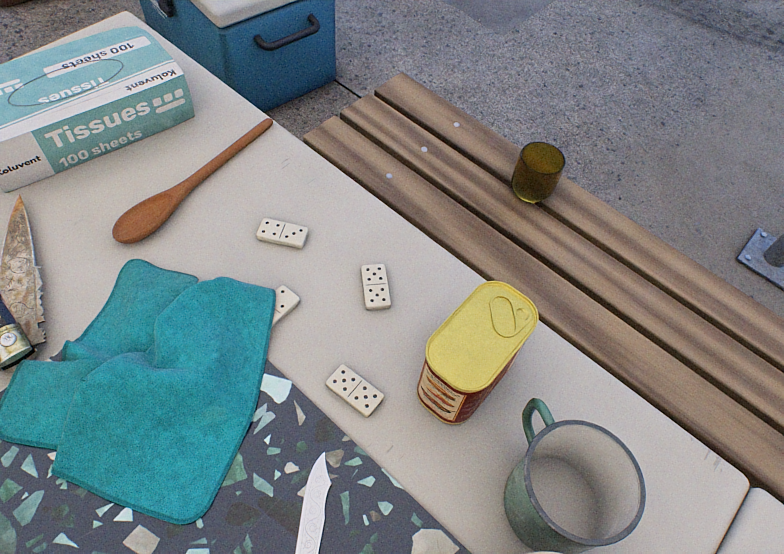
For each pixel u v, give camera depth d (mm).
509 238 1019
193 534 440
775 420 854
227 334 517
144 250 580
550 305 932
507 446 499
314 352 534
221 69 1596
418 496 471
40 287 536
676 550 464
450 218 1014
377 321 557
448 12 2132
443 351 455
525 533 439
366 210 630
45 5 1970
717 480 497
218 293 522
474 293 487
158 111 648
